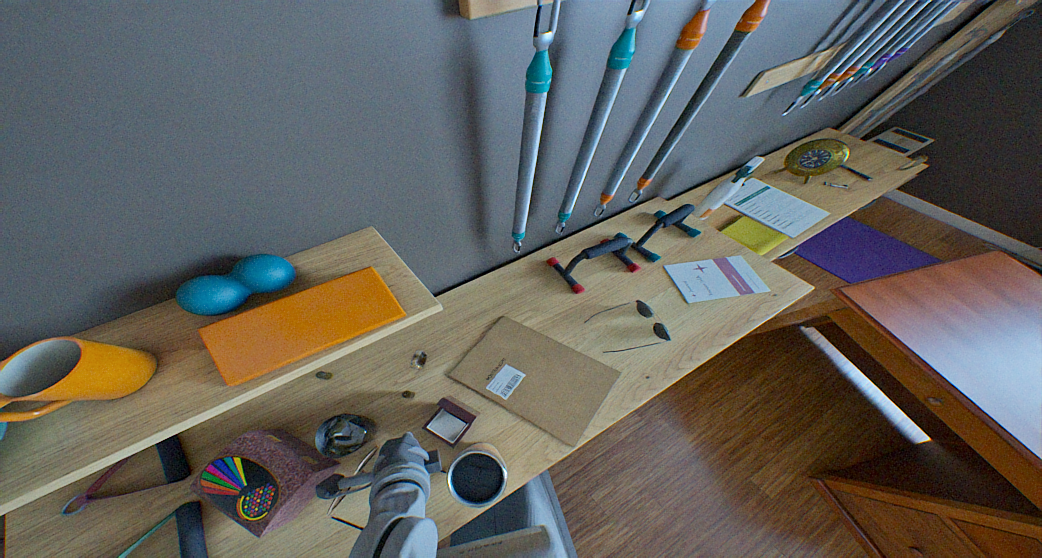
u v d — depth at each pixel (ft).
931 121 6.028
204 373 1.158
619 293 2.625
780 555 3.732
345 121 1.067
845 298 3.018
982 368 2.615
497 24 1.044
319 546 1.731
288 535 1.759
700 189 3.701
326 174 1.202
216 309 1.178
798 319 3.609
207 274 1.325
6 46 0.617
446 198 1.678
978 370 2.606
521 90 1.320
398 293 1.345
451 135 1.339
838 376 4.902
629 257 2.836
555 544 1.573
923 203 6.770
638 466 4.249
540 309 2.546
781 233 3.233
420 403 2.147
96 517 1.810
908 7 2.098
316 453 1.928
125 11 0.651
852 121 4.630
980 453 2.582
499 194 1.892
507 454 1.973
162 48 0.720
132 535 1.763
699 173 3.465
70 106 0.726
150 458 1.974
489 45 1.090
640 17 1.107
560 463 4.275
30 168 0.781
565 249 2.893
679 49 1.362
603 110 1.422
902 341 2.753
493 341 2.381
